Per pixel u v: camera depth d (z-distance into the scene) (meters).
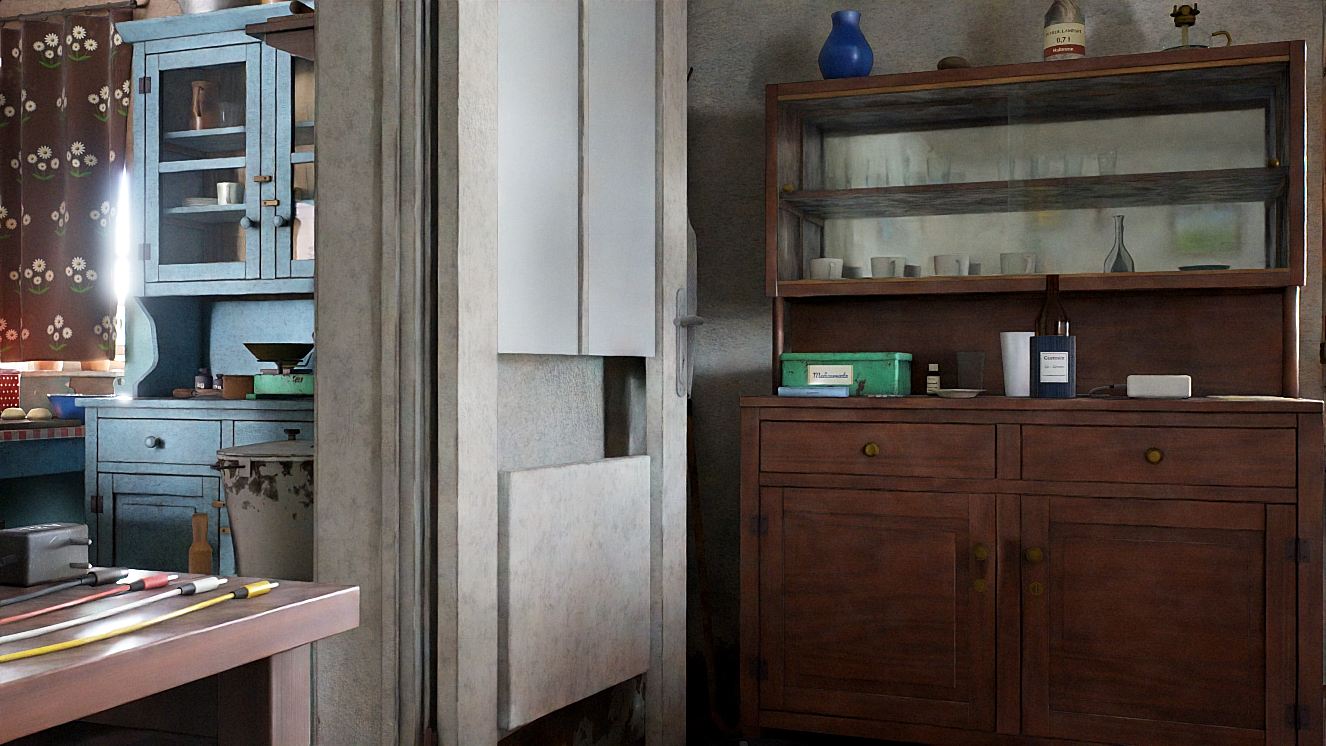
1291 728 2.474
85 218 4.083
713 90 3.378
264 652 0.846
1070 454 2.622
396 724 2.125
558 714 2.663
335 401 2.180
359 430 2.163
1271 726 2.486
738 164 3.352
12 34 4.234
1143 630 2.575
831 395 2.840
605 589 2.541
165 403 3.428
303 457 2.365
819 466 2.812
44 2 4.221
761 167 3.330
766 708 2.855
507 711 2.252
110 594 0.897
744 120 3.347
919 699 2.733
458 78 2.109
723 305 3.367
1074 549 2.623
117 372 4.091
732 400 3.358
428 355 2.144
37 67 4.142
